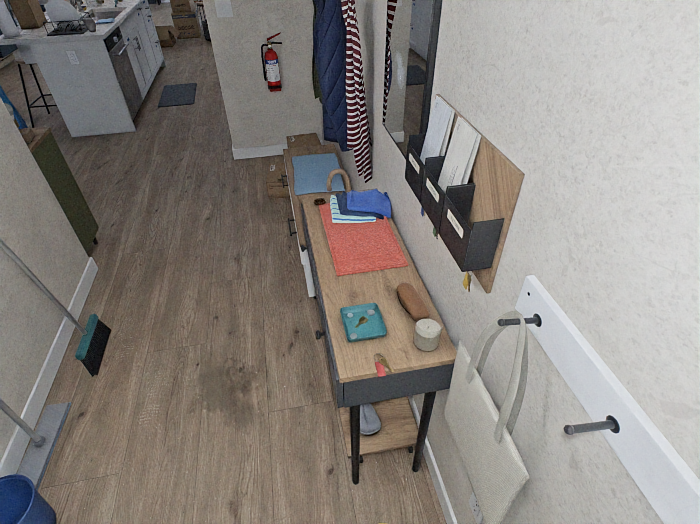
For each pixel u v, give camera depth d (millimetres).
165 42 7035
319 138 3906
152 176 3664
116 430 1879
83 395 2020
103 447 1822
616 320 611
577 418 732
